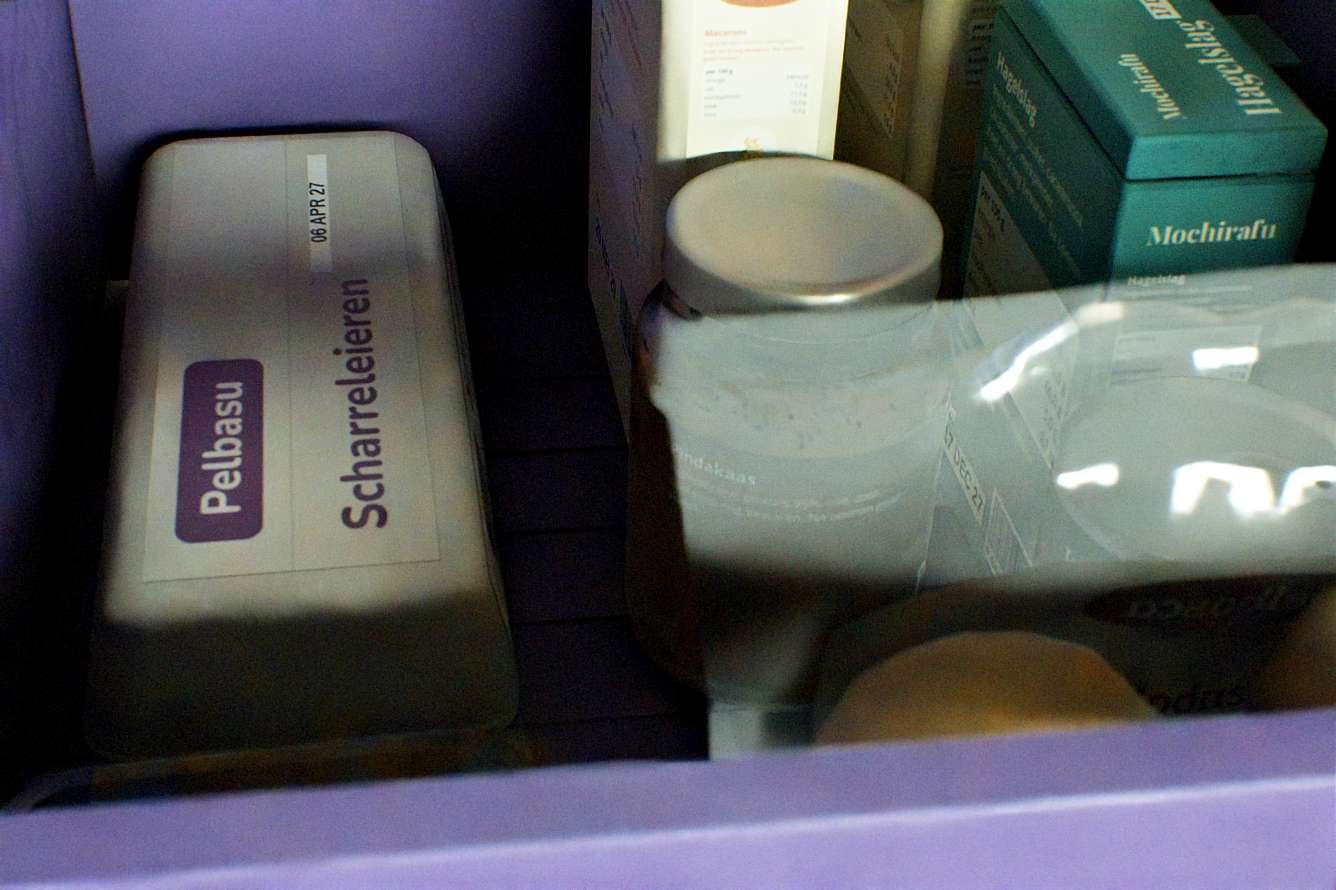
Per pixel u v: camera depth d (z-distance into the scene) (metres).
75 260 0.618
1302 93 0.494
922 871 0.210
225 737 0.463
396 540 0.469
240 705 0.460
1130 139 0.446
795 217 0.483
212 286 0.557
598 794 0.205
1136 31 0.490
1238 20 0.499
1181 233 0.461
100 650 0.456
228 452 0.495
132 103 0.648
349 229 0.585
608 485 0.605
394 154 0.624
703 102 0.512
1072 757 0.212
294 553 0.464
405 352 0.534
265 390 0.517
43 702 0.521
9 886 0.193
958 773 0.210
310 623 0.454
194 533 0.469
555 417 0.633
